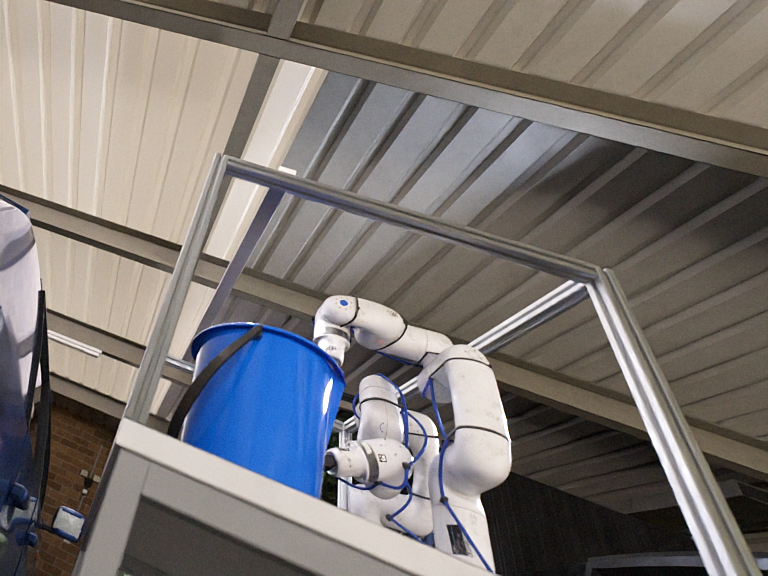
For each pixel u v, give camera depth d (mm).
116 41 2090
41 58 2288
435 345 1011
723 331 2002
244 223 2596
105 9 1765
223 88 2061
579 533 1941
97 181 2779
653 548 1925
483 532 768
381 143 1973
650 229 1794
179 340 3738
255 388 706
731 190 1627
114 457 595
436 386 953
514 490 2036
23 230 1088
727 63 1378
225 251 2783
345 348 1059
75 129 2561
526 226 1999
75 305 3967
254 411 683
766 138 1464
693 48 1402
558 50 1504
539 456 3090
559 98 1592
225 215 2568
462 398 837
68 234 2912
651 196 1728
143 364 616
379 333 1016
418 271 2386
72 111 2459
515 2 1460
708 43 1378
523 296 2227
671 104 1496
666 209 1722
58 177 2860
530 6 1451
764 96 1400
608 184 1734
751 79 1403
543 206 1883
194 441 702
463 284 2340
